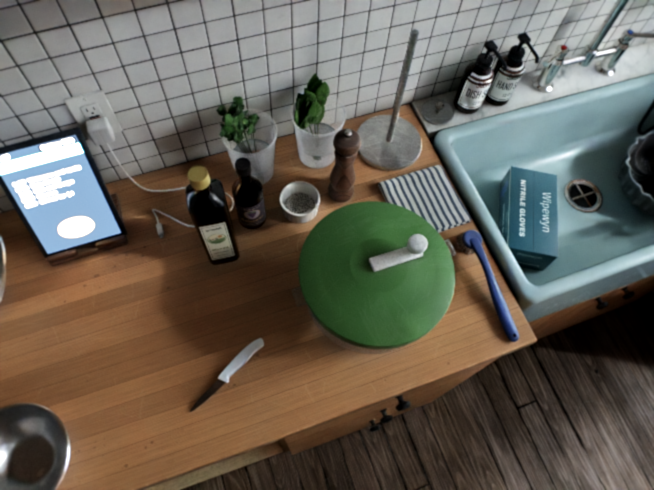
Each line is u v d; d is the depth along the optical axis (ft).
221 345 3.172
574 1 3.671
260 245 3.484
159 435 2.925
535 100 4.137
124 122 3.205
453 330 3.272
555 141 4.588
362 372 3.132
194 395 3.032
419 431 5.839
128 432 2.925
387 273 2.800
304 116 3.531
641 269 3.766
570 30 3.968
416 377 3.131
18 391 2.997
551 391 6.093
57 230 3.230
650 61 4.404
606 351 6.336
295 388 3.074
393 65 3.625
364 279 2.780
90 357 3.105
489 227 3.558
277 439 2.972
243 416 2.991
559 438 5.856
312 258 2.876
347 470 5.628
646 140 4.618
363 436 5.793
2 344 3.115
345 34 3.205
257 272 3.396
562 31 3.945
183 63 2.962
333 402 3.047
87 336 3.161
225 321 3.240
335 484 5.560
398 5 3.141
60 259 3.330
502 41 3.804
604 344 6.376
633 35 3.956
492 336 3.264
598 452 5.799
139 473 2.832
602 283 3.664
